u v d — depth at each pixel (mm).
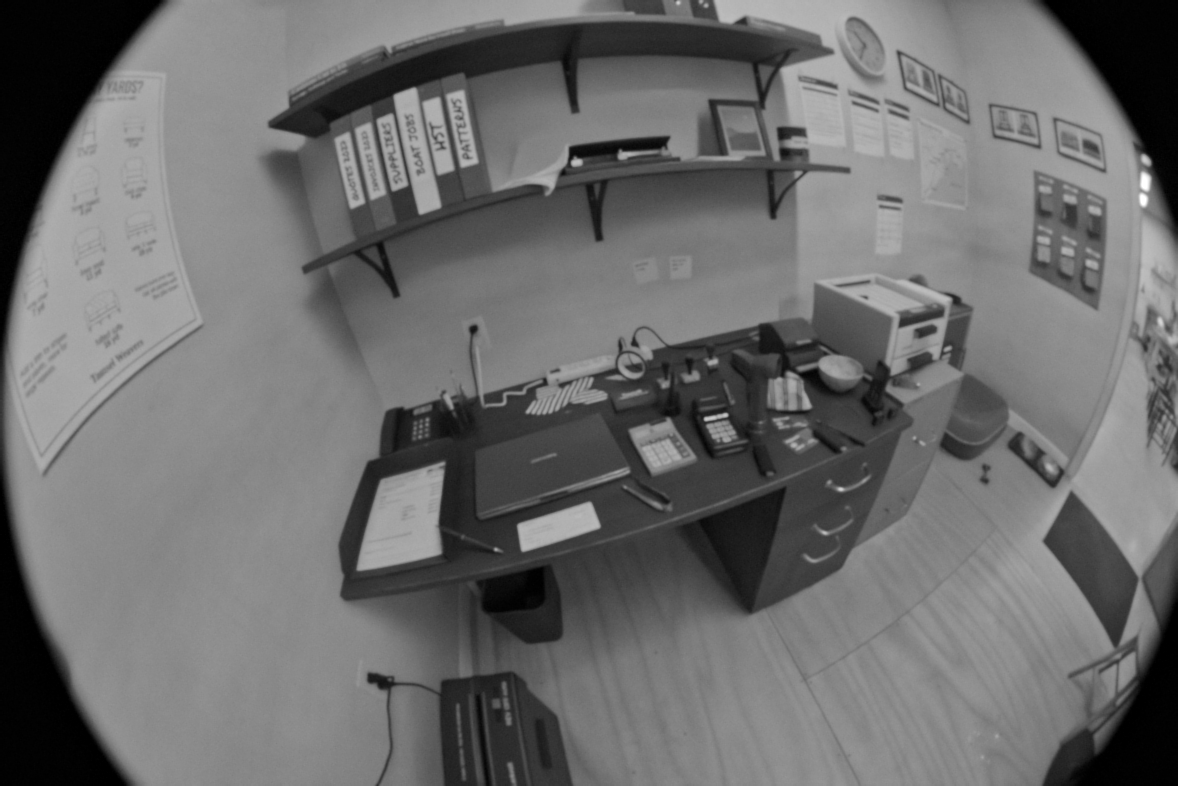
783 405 849
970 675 599
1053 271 823
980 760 315
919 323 838
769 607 1122
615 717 906
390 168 591
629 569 1382
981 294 1443
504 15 601
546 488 751
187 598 235
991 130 812
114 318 163
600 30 551
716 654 1028
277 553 476
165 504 249
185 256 312
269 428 547
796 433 787
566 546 652
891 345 841
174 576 226
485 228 949
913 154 1015
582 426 911
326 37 461
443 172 630
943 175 1083
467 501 788
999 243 1164
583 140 873
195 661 195
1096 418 682
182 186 259
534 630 1077
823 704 777
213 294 401
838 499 838
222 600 303
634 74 781
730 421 820
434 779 556
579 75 760
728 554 1198
